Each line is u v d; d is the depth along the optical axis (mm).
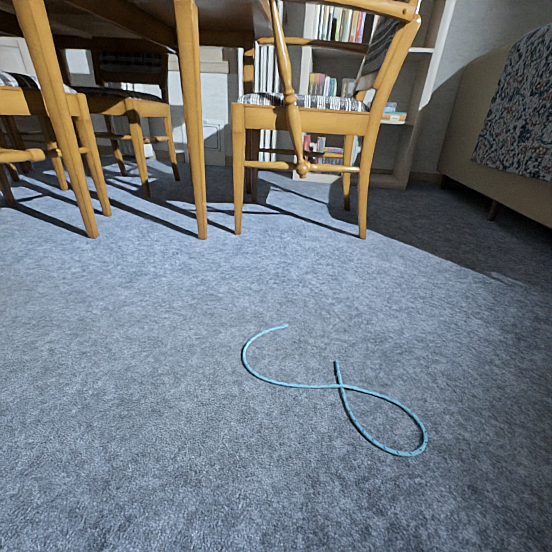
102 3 941
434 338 639
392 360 572
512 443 435
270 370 532
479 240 1220
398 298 777
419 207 1650
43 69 758
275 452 403
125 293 723
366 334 638
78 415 434
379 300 763
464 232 1302
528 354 611
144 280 782
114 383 487
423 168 2260
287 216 1356
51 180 1700
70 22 1271
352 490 367
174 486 359
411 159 1949
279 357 562
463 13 1808
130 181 1796
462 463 405
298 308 709
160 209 1337
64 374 497
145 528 322
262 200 1583
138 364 526
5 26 1263
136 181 1806
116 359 533
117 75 1614
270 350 577
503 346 629
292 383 509
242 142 948
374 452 411
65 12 1242
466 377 545
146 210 1312
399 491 369
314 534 326
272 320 662
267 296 748
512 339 652
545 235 1333
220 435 420
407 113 2080
